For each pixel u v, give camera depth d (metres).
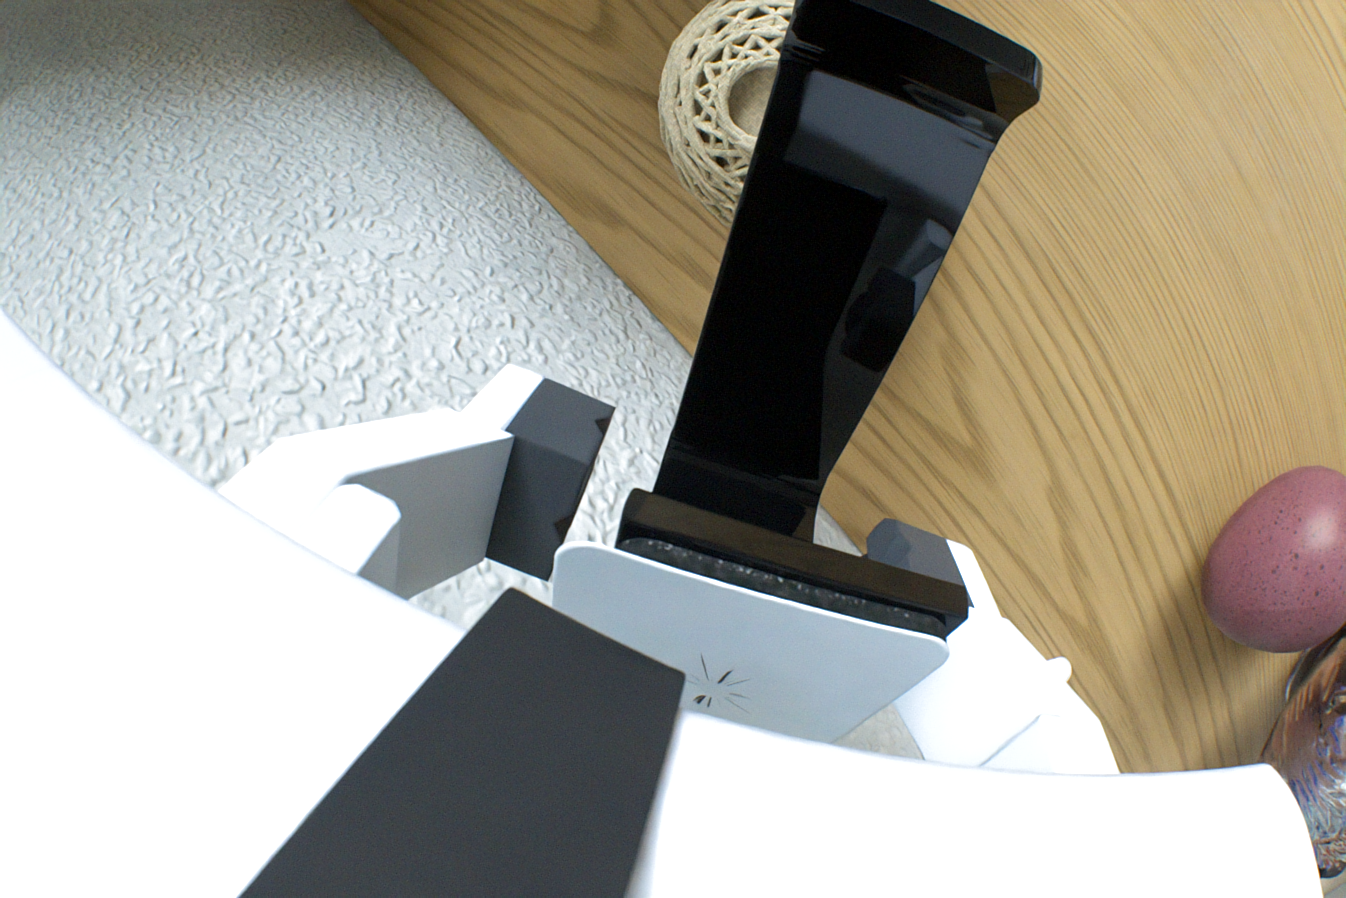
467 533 0.059
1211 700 0.147
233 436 0.088
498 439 0.055
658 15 0.146
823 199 0.076
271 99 0.132
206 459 0.082
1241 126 0.078
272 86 0.135
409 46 0.187
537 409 0.062
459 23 0.174
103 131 0.081
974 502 0.173
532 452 0.058
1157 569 0.147
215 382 0.090
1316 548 0.073
